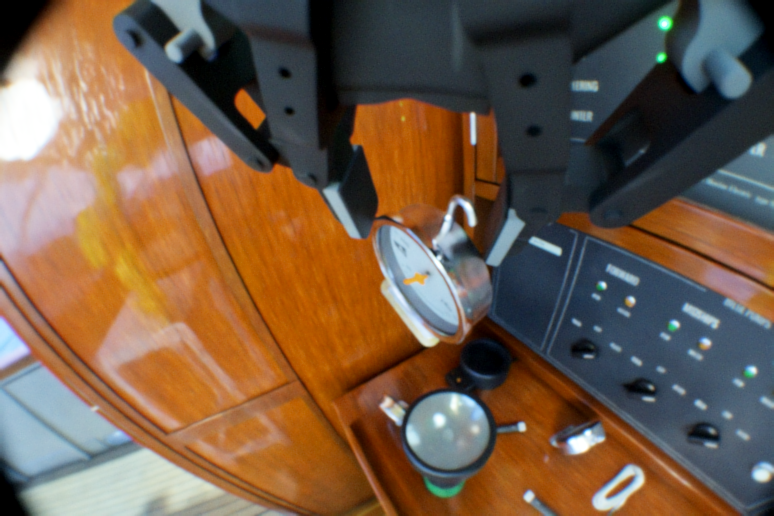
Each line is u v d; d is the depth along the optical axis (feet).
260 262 0.972
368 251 1.222
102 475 2.747
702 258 0.455
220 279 0.909
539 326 1.303
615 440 0.953
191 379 0.995
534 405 1.226
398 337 1.619
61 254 0.524
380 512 2.828
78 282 0.589
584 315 1.025
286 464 1.651
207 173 0.734
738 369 0.464
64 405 2.501
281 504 1.919
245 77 0.182
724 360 0.509
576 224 0.783
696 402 0.611
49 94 0.330
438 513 0.870
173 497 2.765
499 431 1.131
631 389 0.844
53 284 0.528
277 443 1.492
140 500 2.578
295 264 1.058
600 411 1.028
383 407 1.082
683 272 0.510
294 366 1.289
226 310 0.972
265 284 1.022
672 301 0.658
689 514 0.542
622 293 0.832
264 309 1.066
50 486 2.136
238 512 2.747
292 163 0.226
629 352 0.859
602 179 0.167
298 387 1.343
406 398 1.384
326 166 0.220
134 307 0.748
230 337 1.029
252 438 1.356
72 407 2.608
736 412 0.466
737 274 0.379
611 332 0.920
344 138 0.252
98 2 0.294
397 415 1.102
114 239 0.630
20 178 0.357
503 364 1.342
